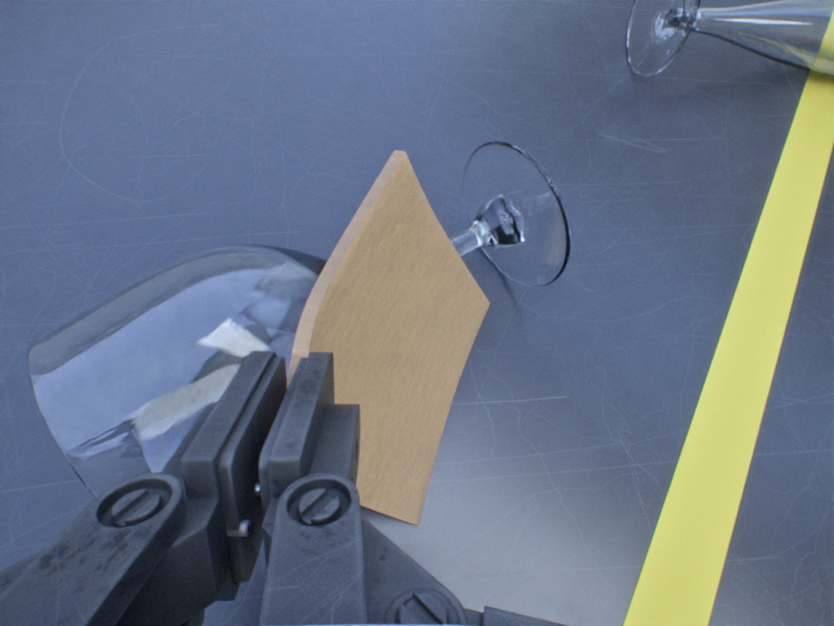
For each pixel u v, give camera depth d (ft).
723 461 0.655
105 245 0.699
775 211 0.883
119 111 0.816
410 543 0.567
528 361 0.691
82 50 0.871
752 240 0.845
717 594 0.579
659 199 0.865
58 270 0.673
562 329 0.721
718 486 0.638
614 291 0.763
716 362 0.724
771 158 0.950
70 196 0.729
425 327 0.572
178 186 0.760
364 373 0.486
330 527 0.212
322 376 0.319
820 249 0.854
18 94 0.808
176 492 0.227
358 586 0.186
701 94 1.017
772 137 0.979
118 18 0.920
